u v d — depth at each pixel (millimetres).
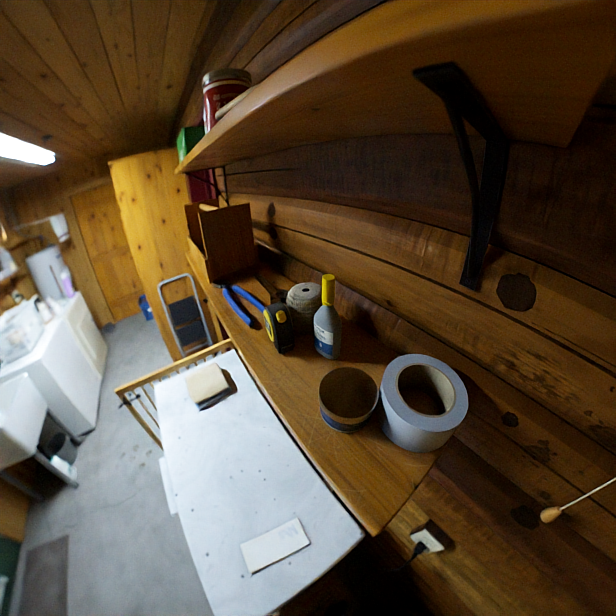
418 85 86
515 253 184
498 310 206
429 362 271
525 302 173
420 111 130
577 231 113
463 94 76
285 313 358
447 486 324
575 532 124
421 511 421
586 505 111
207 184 1644
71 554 664
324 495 636
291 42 304
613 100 58
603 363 107
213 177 923
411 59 62
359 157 301
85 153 1674
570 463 135
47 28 249
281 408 284
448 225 239
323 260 464
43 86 461
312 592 766
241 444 803
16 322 958
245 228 609
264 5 306
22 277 1587
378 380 314
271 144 347
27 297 1639
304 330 396
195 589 731
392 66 71
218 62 570
